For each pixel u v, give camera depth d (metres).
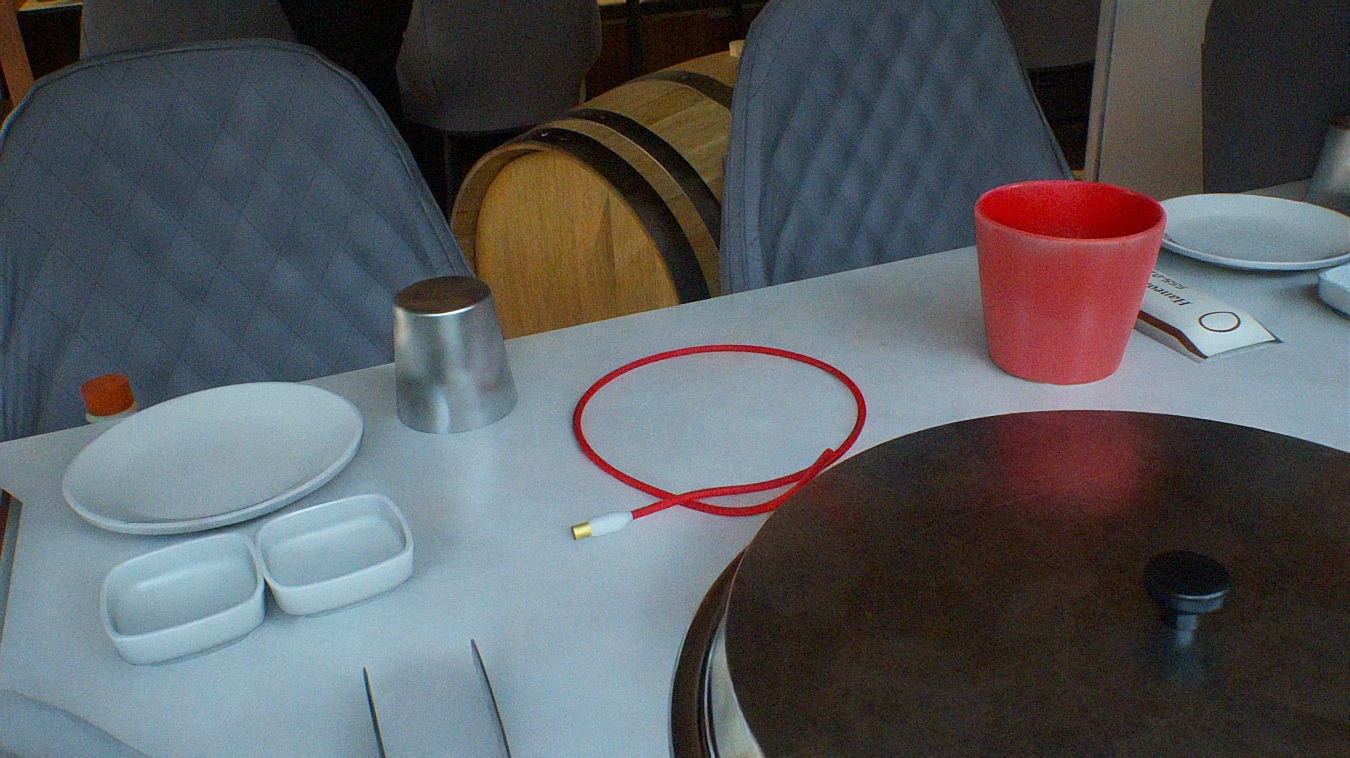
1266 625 0.415
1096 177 2.370
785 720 0.388
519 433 0.654
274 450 0.640
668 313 0.797
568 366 0.730
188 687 0.474
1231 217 0.889
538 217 1.818
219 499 0.596
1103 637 0.415
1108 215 0.694
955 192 1.232
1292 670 0.393
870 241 1.203
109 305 0.951
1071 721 0.379
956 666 0.406
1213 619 0.420
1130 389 0.662
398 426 0.670
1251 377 0.668
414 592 0.525
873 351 0.726
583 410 0.675
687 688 0.452
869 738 0.378
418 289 0.668
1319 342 0.704
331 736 0.444
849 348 0.731
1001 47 1.216
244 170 0.960
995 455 0.534
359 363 1.025
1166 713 0.379
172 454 0.642
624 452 0.629
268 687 0.472
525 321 1.945
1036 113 1.244
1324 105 1.330
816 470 0.524
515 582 0.528
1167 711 0.380
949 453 0.538
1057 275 0.626
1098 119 2.311
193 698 0.468
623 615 0.502
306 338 1.009
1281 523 0.472
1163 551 0.459
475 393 0.655
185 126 0.937
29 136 0.907
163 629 0.470
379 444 0.651
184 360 0.982
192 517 0.577
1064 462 0.525
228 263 0.975
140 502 0.596
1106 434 0.546
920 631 0.424
